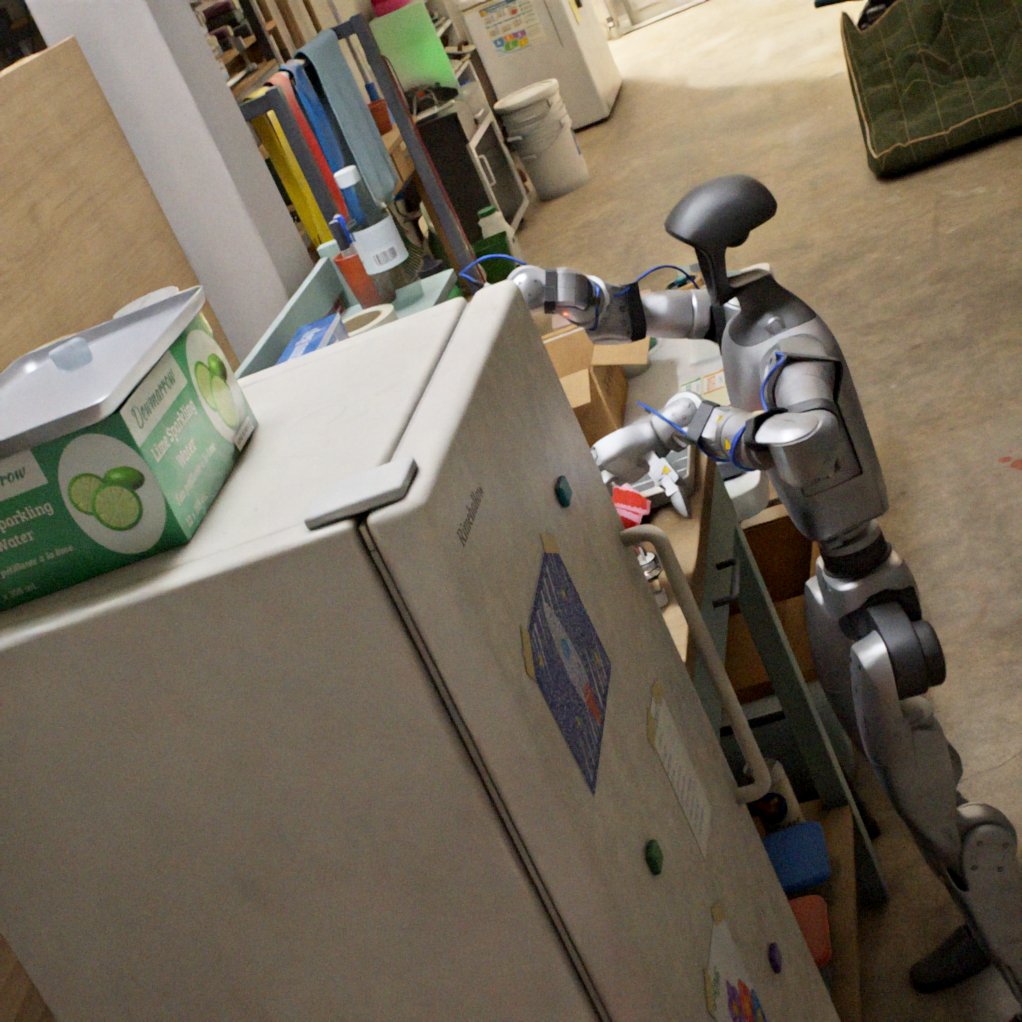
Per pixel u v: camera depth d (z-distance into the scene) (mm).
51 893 1619
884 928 3049
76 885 1611
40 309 2219
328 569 1441
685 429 2223
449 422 1553
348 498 1437
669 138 8990
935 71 7086
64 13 2554
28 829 1592
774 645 2932
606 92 10139
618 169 8846
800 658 3594
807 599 2661
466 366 1671
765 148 8033
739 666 3636
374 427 1622
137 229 2536
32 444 1509
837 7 10179
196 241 2671
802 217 6874
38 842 1596
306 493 1535
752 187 2295
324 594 1451
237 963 1624
